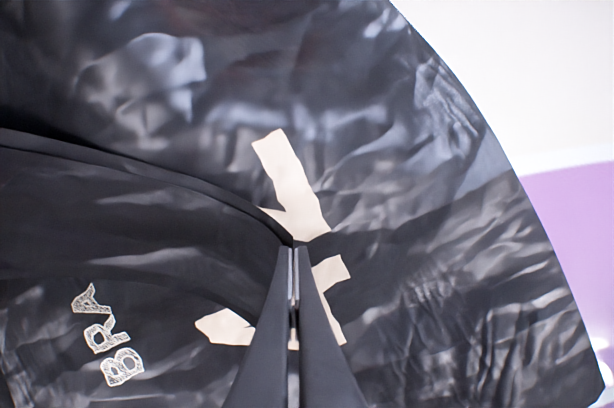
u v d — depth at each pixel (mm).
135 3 161
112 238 175
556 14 235
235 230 173
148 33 161
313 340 109
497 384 234
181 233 177
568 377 236
